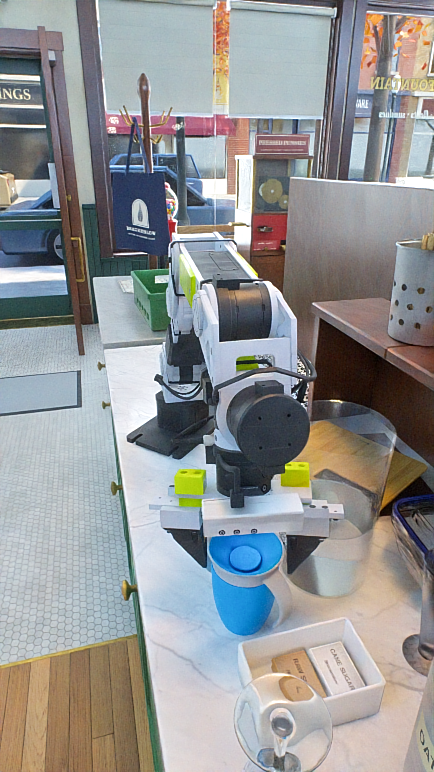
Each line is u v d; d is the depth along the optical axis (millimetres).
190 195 7553
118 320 1627
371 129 6794
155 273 1799
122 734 1305
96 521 2064
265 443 390
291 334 426
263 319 451
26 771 1228
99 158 3989
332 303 902
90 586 1752
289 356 432
